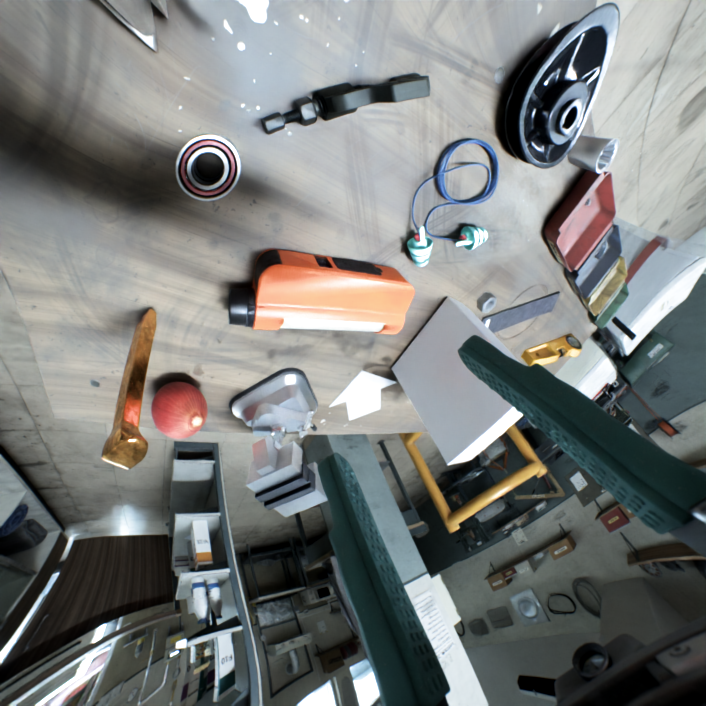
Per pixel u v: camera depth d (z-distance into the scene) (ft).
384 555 0.309
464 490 16.754
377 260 1.095
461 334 1.270
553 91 0.670
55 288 0.655
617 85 3.414
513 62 0.678
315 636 12.134
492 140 0.869
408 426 2.288
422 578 4.806
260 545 13.721
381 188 0.893
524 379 0.310
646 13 2.992
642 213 6.140
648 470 0.173
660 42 3.287
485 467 14.653
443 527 17.389
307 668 10.669
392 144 0.794
